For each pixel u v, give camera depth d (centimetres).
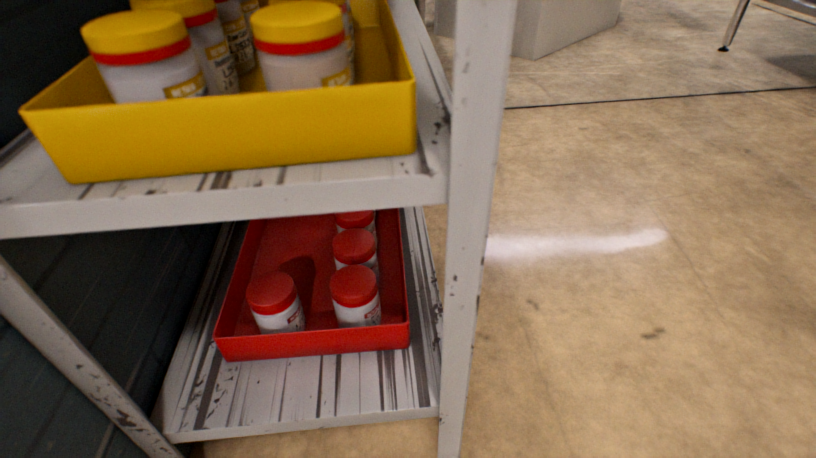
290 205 32.8
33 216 31.4
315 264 76.1
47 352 40.6
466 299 40.9
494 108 28.2
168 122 29.9
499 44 25.6
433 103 41.4
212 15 37.3
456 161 30.7
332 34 30.2
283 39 29.2
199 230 78.1
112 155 31.0
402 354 61.9
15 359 38.1
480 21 24.6
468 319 43.0
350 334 59.1
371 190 32.5
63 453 42.6
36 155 36.1
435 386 57.9
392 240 80.3
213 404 57.0
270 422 54.9
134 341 55.7
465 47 25.5
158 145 30.9
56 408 42.2
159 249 63.7
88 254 48.5
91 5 52.7
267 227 84.5
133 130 30.0
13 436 37.3
